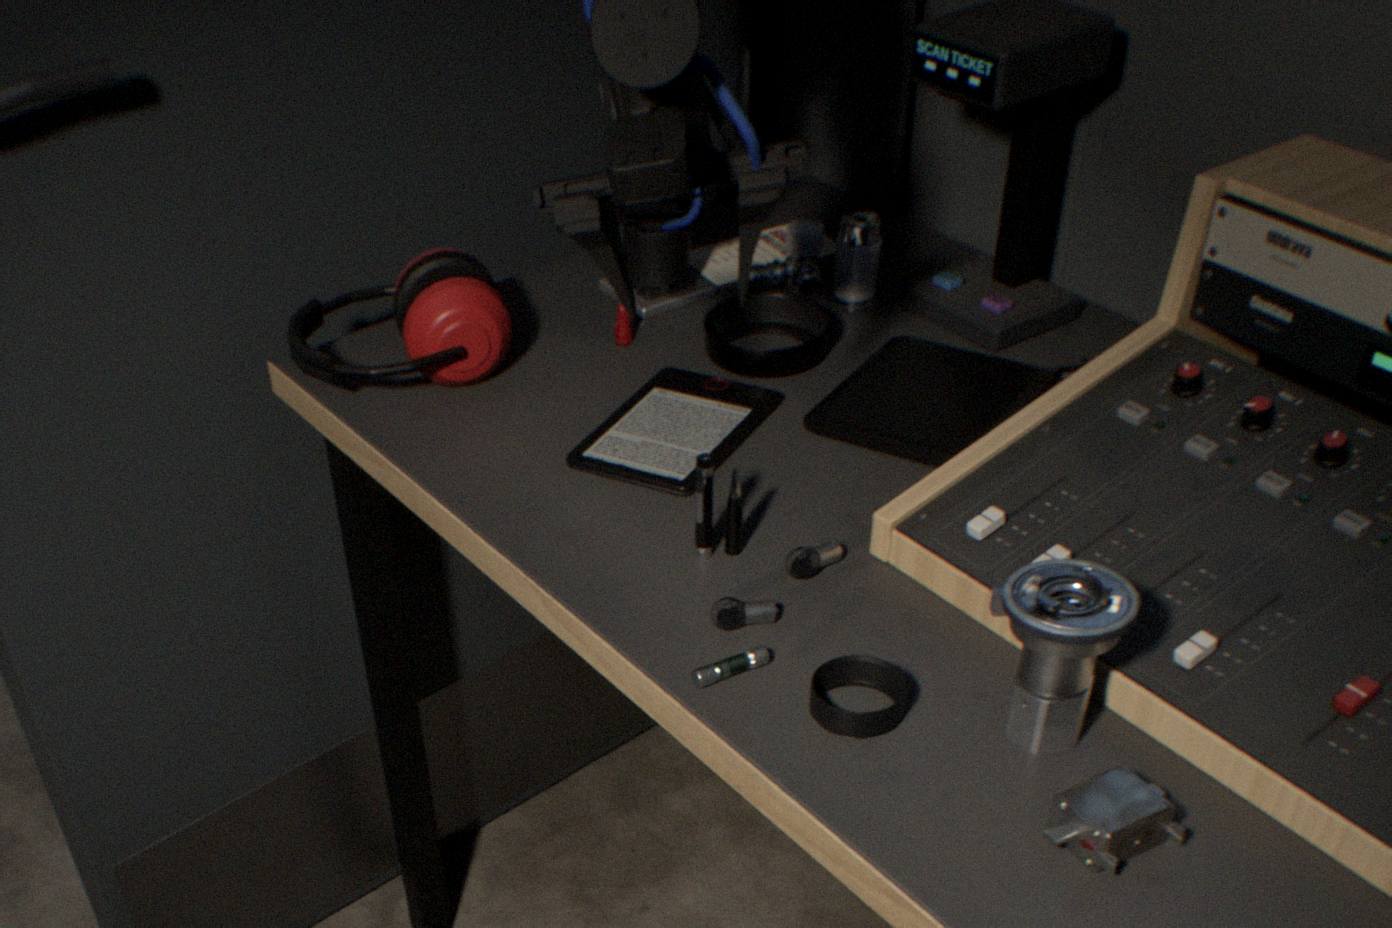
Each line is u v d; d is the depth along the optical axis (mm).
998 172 1409
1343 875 875
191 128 1303
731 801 2072
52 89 1149
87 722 1580
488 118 1474
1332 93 1111
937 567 1072
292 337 1322
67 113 1234
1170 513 1028
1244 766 911
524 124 1502
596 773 2133
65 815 1661
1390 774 871
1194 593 984
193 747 1684
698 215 1369
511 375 1358
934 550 1071
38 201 1259
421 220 1492
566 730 2060
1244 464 1033
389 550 1544
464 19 1400
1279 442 1036
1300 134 1146
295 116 1354
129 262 1336
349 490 1477
